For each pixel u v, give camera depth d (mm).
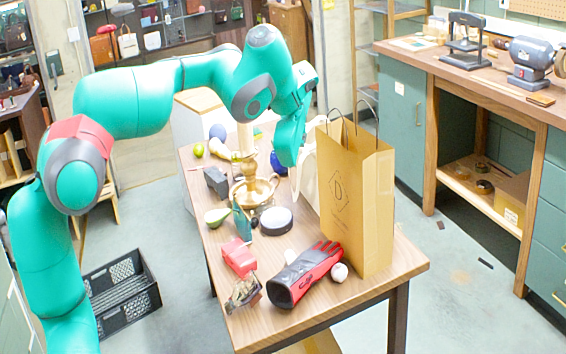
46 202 678
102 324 2182
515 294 2102
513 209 2147
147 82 733
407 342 1975
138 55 6007
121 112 705
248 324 1107
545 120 1696
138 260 2649
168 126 4883
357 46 3689
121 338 2211
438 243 2552
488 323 1984
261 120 2803
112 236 3071
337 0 3801
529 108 1770
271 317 1119
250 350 1058
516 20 2395
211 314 2301
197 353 2081
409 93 2725
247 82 857
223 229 1494
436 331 2000
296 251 1341
